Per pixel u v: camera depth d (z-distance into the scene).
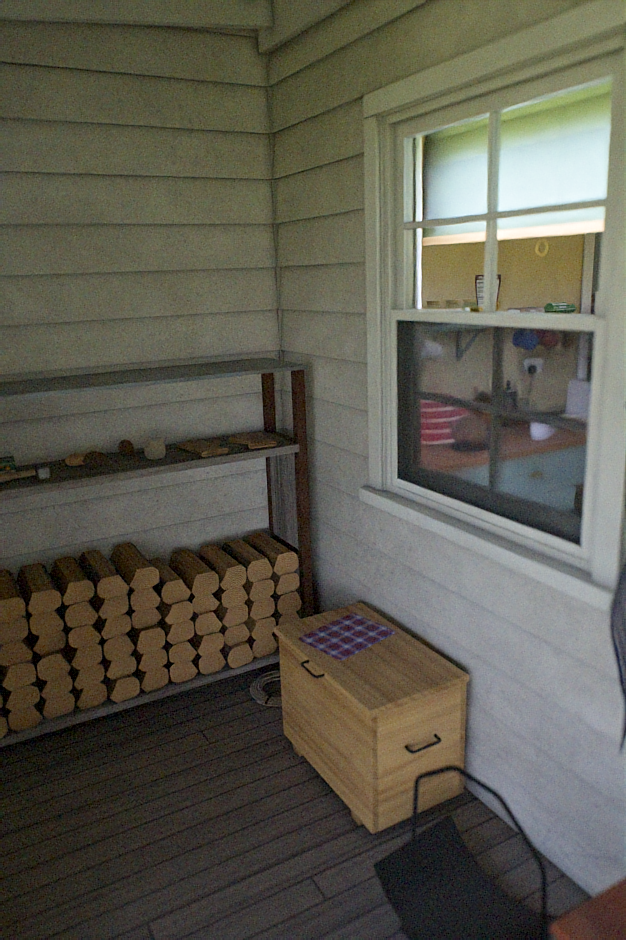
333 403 2.815
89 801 2.415
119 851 2.197
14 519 2.733
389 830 2.243
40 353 2.645
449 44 1.945
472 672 2.304
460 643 2.320
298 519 2.936
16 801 2.426
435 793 2.293
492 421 2.052
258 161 2.888
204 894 2.033
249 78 2.795
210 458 2.654
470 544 2.119
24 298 2.582
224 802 2.389
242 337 3.015
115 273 2.723
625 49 1.511
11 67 2.416
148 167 2.685
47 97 2.479
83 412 2.776
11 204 2.495
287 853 2.167
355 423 2.687
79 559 2.804
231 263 2.919
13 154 2.465
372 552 2.733
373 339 2.448
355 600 2.891
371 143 2.284
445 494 2.383
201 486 3.078
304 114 2.637
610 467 1.683
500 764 2.241
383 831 2.239
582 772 1.940
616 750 1.840
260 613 2.940
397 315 2.356
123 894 2.042
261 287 3.012
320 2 2.372
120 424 2.849
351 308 2.568
